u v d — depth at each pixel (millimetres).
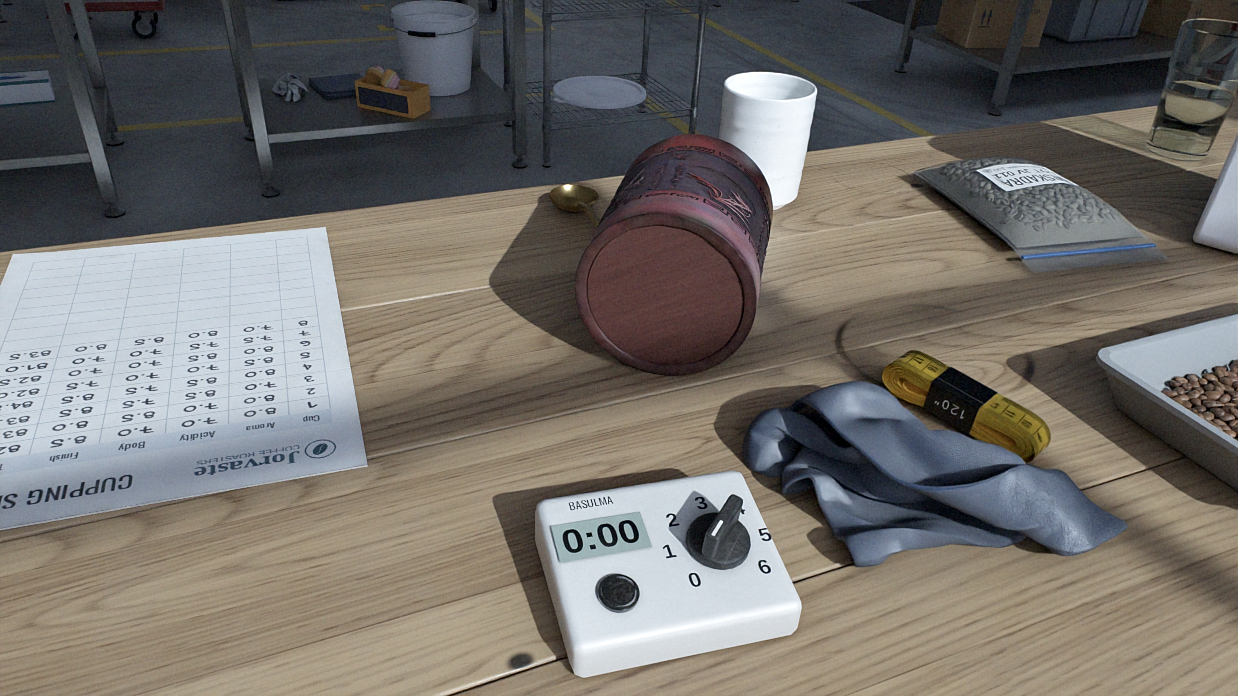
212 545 439
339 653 391
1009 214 754
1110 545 469
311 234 711
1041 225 743
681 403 552
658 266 537
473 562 438
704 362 564
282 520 455
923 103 4065
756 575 408
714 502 436
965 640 413
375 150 3308
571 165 3281
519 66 3047
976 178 801
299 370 560
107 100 3141
